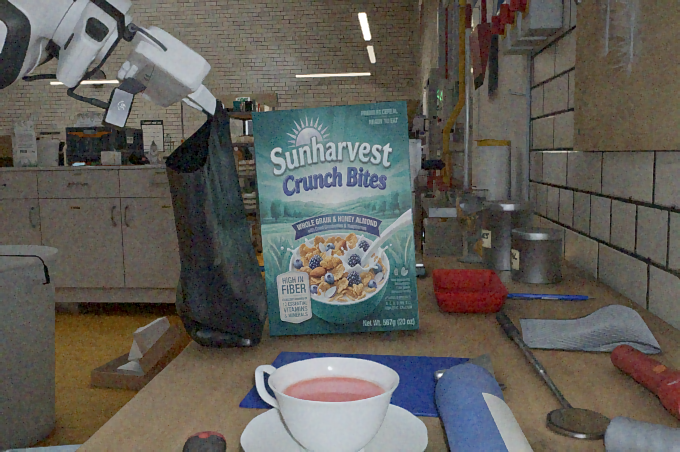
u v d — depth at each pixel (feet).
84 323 14.502
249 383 2.228
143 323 14.410
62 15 2.178
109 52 2.282
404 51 44.210
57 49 2.339
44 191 14.687
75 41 2.108
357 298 2.738
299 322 2.772
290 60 45.007
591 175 4.144
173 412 1.987
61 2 2.166
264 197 2.722
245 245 2.603
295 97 45.270
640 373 2.068
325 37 44.600
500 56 7.423
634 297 3.412
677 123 2.737
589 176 4.187
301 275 2.747
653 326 2.852
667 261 2.994
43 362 8.422
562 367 2.335
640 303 3.329
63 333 13.701
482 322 2.970
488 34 7.568
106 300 14.916
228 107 45.783
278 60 45.085
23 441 8.218
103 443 1.779
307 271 2.743
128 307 15.979
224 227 2.396
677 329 2.800
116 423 1.912
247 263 2.592
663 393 1.872
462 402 1.598
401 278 2.713
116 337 13.323
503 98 7.239
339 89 44.919
